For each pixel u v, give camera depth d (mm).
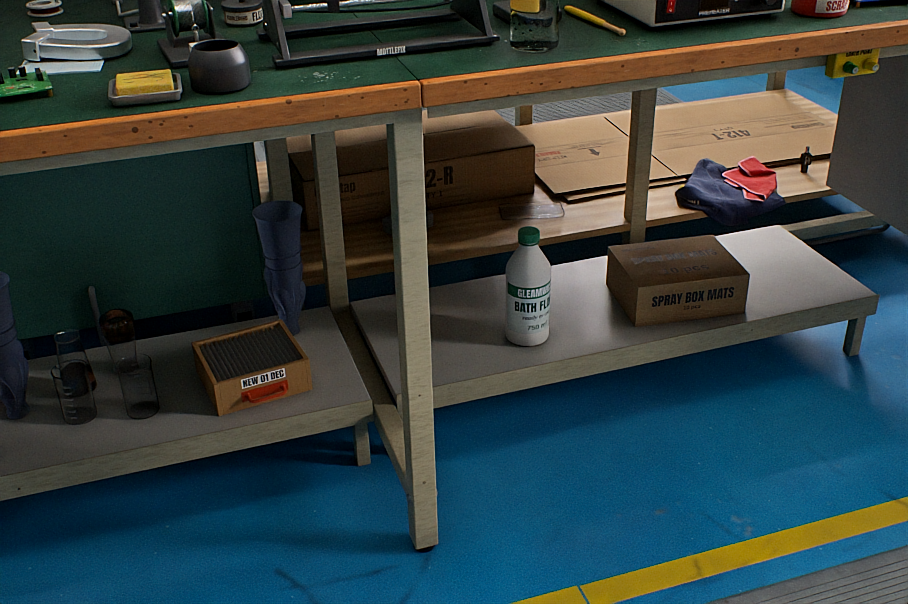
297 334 1911
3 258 1875
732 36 1299
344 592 1540
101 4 1504
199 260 2001
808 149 2418
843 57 1367
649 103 2096
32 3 1457
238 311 2126
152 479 1775
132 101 1108
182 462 1814
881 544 1606
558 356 1830
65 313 1964
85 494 1745
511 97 1261
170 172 1898
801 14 1375
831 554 1589
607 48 1264
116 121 1073
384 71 1201
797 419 1889
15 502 1730
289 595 1537
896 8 1401
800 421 1883
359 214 2244
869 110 1957
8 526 1679
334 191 1887
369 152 2285
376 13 1430
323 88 1151
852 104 2000
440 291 2042
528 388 1991
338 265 1963
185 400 1735
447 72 1193
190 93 1145
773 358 2065
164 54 1261
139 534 1657
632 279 1895
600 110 3333
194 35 1253
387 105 1160
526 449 1828
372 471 1783
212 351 1778
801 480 1741
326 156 1849
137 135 1086
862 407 1917
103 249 1928
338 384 1767
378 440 1858
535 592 1533
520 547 1615
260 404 1721
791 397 1949
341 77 1185
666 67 1253
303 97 1127
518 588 1540
